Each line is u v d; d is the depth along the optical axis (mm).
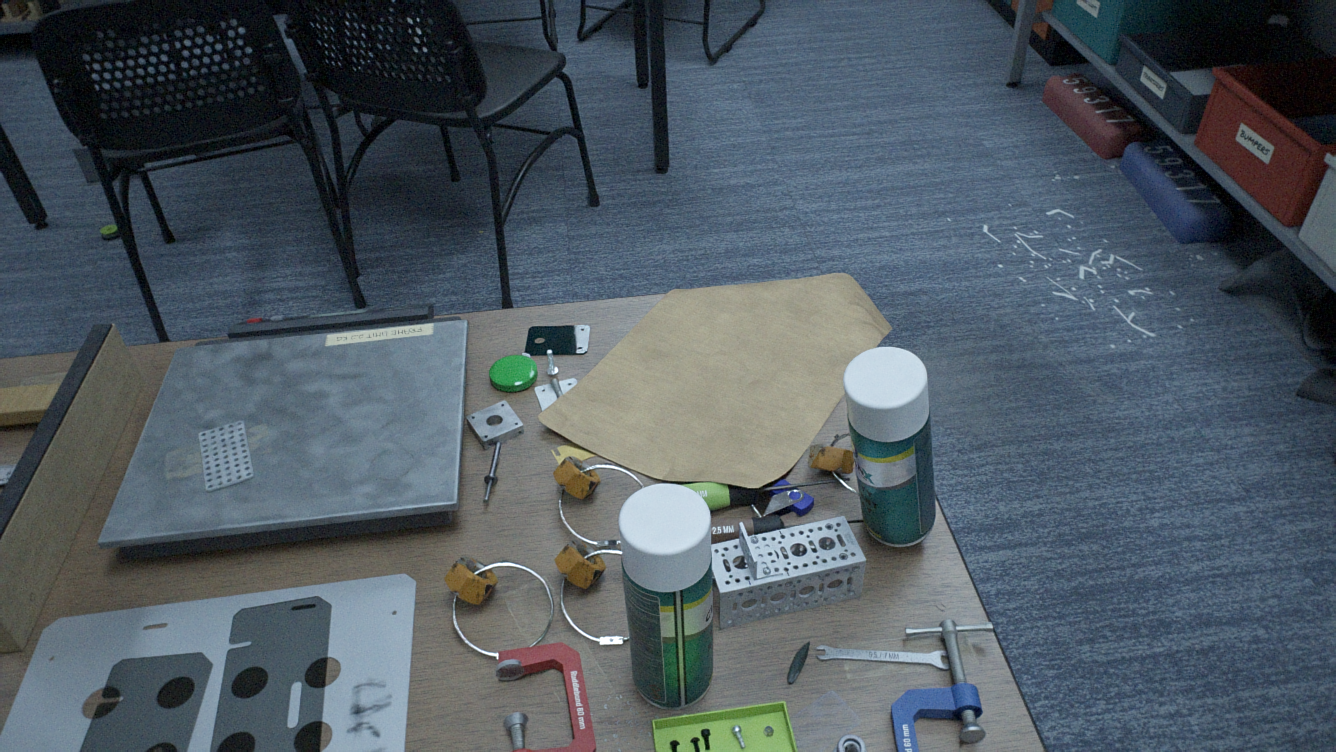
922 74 3259
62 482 885
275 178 2881
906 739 710
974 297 2338
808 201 2687
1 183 2914
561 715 748
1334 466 1898
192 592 846
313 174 2202
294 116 2088
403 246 2586
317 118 3166
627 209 2687
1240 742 1486
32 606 824
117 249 2622
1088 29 2769
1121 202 2630
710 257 2501
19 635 803
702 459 942
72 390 920
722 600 777
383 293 2431
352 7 1955
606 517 894
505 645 796
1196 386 2080
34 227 2711
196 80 1958
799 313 1108
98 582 858
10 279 2532
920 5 3707
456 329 1036
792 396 1006
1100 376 2114
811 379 1025
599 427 980
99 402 960
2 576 788
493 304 2381
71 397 913
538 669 771
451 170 2807
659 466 937
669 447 957
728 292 1138
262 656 794
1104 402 2053
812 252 2502
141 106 1959
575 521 892
